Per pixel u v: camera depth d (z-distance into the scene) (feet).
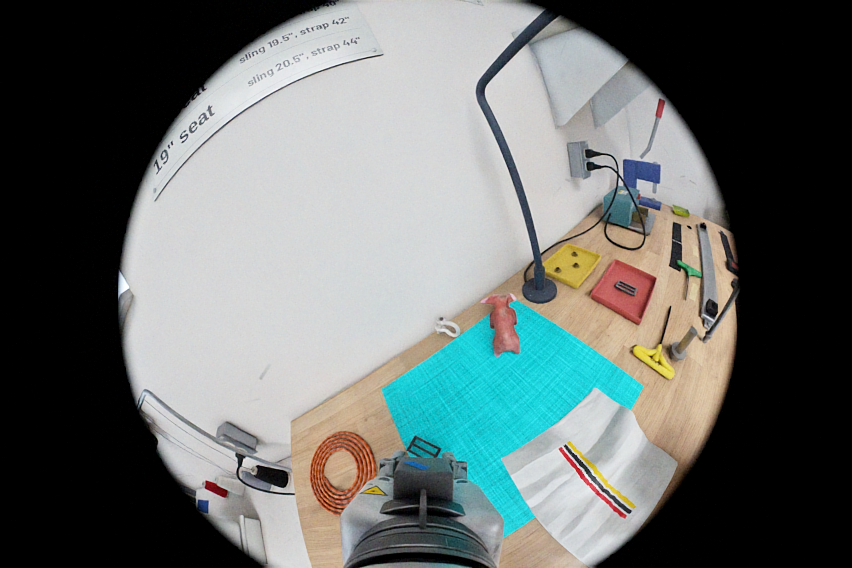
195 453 0.705
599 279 1.088
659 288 0.765
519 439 0.660
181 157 0.247
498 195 1.146
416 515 0.174
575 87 0.652
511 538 0.343
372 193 0.833
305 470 0.787
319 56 0.348
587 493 0.347
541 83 0.809
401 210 0.935
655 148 1.400
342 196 0.776
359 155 0.718
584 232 1.428
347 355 1.164
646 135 1.402
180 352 0.549
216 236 0.536
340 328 1.064
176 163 0.241
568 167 1.328
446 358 1.145
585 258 1.280
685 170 1.026
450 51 0.542
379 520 0.167
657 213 1.253
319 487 0.682
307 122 0.532
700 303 0.482
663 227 1.070
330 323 1.022
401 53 0.487
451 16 0.366
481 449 0.690
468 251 1.238
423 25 0.391
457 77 0.657
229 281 0.650
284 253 0.756
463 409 0.870
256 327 0.809
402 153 0.796
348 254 0.913
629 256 1.083
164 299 0.423
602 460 0.380
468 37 0.494
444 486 0.234
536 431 0.654
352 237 0.886
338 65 0.423
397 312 1.198
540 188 1.283
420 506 0.178
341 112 0.575
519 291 1.333
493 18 0.393
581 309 1.001
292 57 0.291
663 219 1.140
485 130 0.892
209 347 0.673
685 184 1.182
